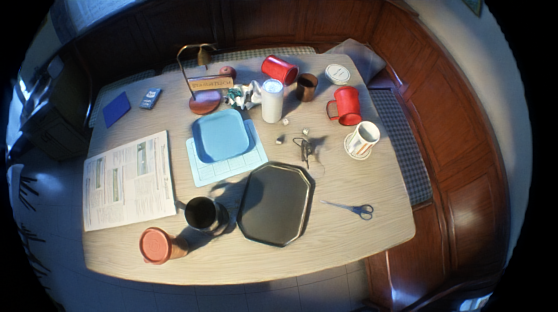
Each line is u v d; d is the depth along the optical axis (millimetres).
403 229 566
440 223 842
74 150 1295
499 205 425
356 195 618
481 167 582
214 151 671
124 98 776
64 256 1032
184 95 775
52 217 1175
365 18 1177
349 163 663
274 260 541
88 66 1027
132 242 540
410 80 1057
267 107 637
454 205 784
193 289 1106
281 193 620
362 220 585
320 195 619
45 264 873
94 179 609
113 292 1006
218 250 549
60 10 395
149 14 918
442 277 703
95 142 689
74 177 1383
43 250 956
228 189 625
